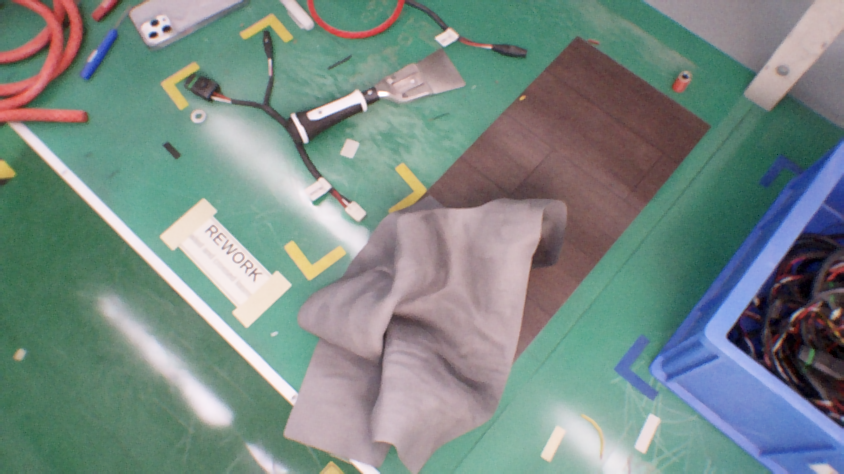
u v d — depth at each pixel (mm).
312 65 817
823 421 491
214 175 766
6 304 1550
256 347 693
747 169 754
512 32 828
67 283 1566
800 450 555
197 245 734
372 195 752
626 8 838
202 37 836
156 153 778
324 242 733
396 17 830
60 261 1586
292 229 739
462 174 757
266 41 817
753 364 507
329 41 829
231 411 1451
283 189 757
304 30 836
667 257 718
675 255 719
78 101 806
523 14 838
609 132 773
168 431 1439
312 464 1408
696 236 726
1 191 1657
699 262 715
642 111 782
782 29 823
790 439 563
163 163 773
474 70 809
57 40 806
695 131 771
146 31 829
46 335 1521
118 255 1588
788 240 543
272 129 786
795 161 756
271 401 1457
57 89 813
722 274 696
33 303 1550
